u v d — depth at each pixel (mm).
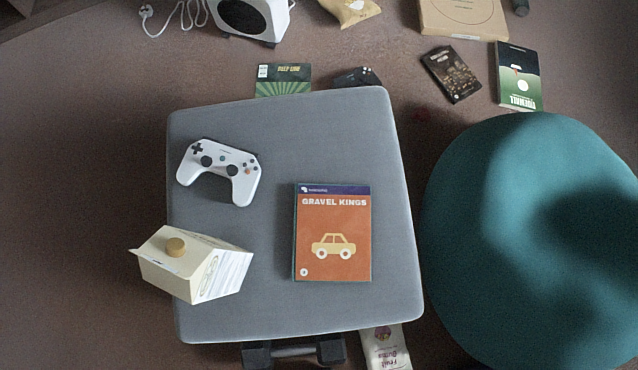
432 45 1081
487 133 733
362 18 1071
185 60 1078
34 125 1042
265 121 640
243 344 819
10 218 966
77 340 881
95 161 1005
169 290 367
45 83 1080
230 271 479
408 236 595
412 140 1006
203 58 1078
